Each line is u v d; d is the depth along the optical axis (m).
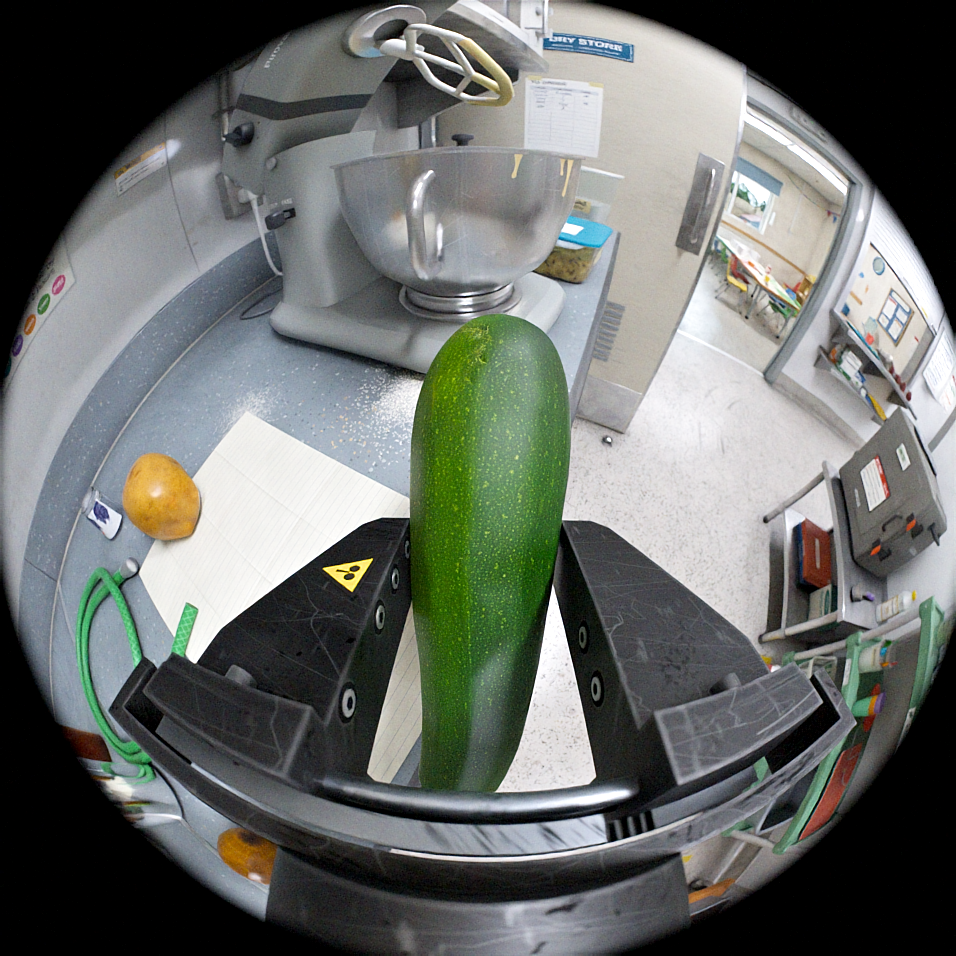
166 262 0.230
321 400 0.271
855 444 1.510
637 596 0.066
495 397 0.080
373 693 0.058
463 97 0.133
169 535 0.173
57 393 0.111
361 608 0.062
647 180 0.525
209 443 0.248
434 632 0.084
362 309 0.289
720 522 1.197
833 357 1.167
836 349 1.116
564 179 0.152
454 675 0.081
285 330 0.302
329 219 0.235
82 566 0.154
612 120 0.393
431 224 0.163
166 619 0.157
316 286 0.286
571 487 1.276
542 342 0.089
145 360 0.271
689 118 0.271
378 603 0.067
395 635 0.079
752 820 0.297
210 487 0.221
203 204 0.223
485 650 0.081
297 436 0.250
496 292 0.273
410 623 0.179
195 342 0.357
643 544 1.153
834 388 1.380
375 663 0.061
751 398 1.654
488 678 0.080
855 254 0.505
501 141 0.563
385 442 0.247
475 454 0.080
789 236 2.349
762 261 3.130
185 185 0.159
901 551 0.348
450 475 0.082
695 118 0.260
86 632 0.110
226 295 0.376
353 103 0.137
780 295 1.888
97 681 0.090
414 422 0.095
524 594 0.083
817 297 1.015
